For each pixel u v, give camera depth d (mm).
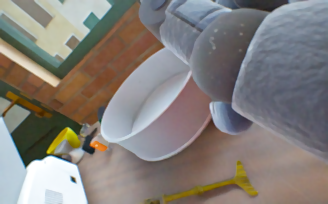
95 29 620
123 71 683
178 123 207
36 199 222
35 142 1011
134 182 259
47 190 255
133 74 391
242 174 160
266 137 170
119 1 561
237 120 62
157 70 398
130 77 390
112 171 322
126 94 390
